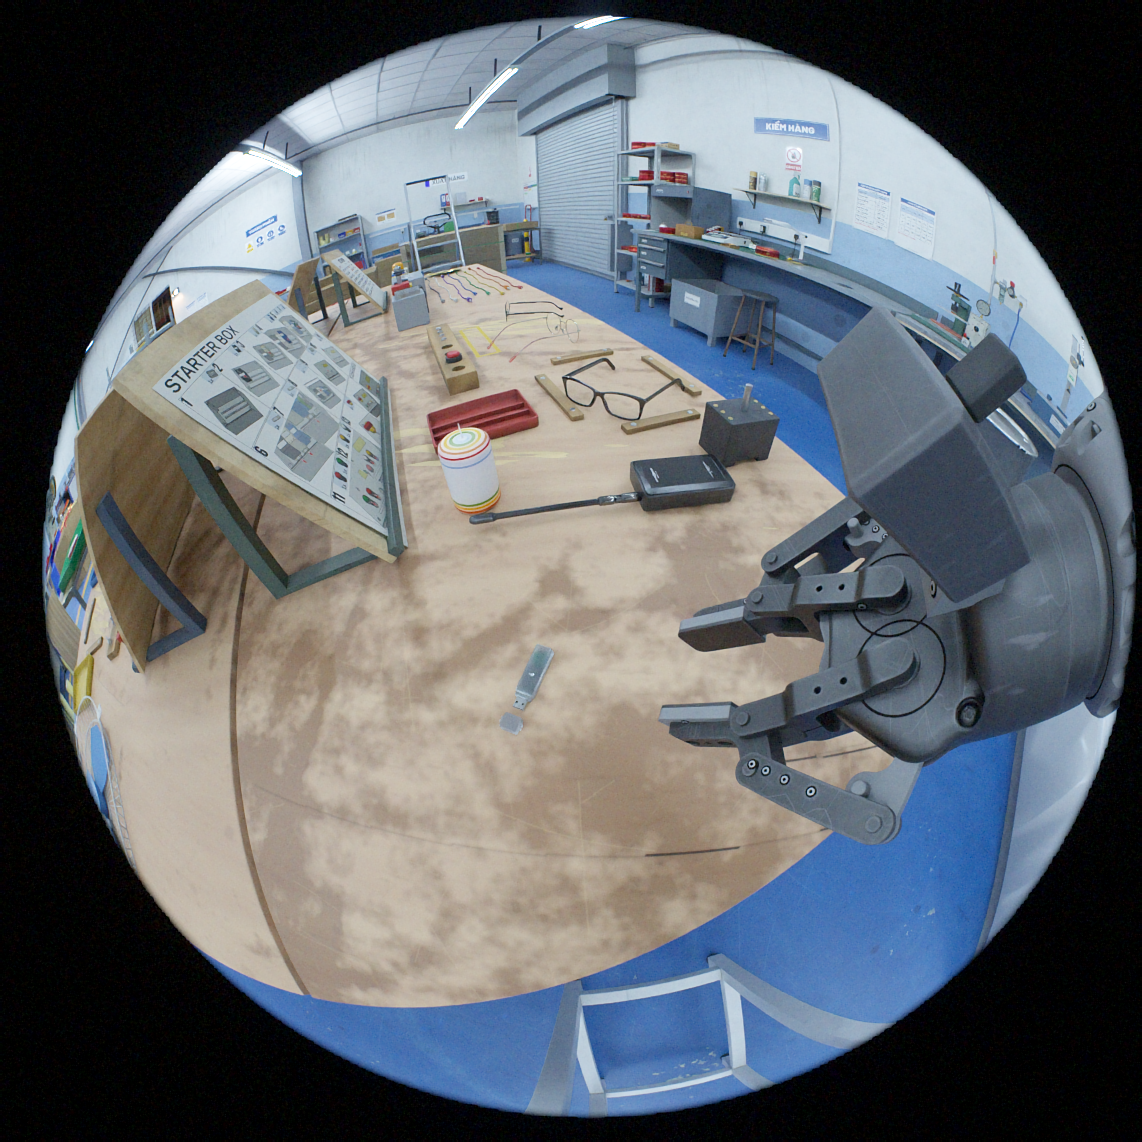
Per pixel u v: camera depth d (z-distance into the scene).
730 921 0.673
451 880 0.193
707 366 2.504
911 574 0.104
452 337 0.687
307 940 0.136
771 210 2.065
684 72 1.361
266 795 0.209
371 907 0.171
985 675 0.060
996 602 0.059
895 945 0.476
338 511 0.306
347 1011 0.376
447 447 0.346
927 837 0.696
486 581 0.344
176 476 0.361
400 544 0.347
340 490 0.320
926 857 0.653
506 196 5.872
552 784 0.238
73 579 0.529
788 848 0.200
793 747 0.246
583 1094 0.248
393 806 0.222
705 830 0.215
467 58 1.214
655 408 0.532
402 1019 0.421
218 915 0.110
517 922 0.177
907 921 0.523
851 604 0.115
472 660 0.296
